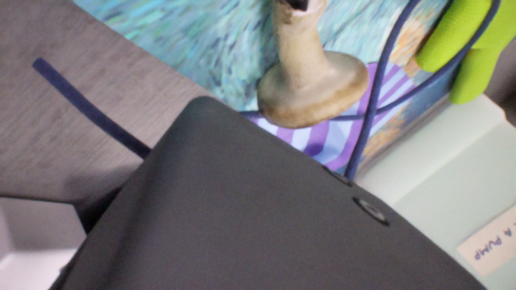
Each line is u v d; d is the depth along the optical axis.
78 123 0.130
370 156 0.364
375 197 0.107
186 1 0.113
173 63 0.129
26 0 0.091
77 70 0.114
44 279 0.145
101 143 0.144
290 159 0.081
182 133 0.059
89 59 0.113
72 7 0.099
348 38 0.178
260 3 0.130
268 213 0.054
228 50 0.139
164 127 0.157
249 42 0.142
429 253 0.080
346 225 0.066
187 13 0.117
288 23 0.120
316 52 0.134
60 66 0.110
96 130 0.137
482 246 0.325
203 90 0.153
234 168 0.058
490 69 0.278
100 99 0.127
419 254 0.076
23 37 0.098
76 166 0.146
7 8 0.090
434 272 0.072
